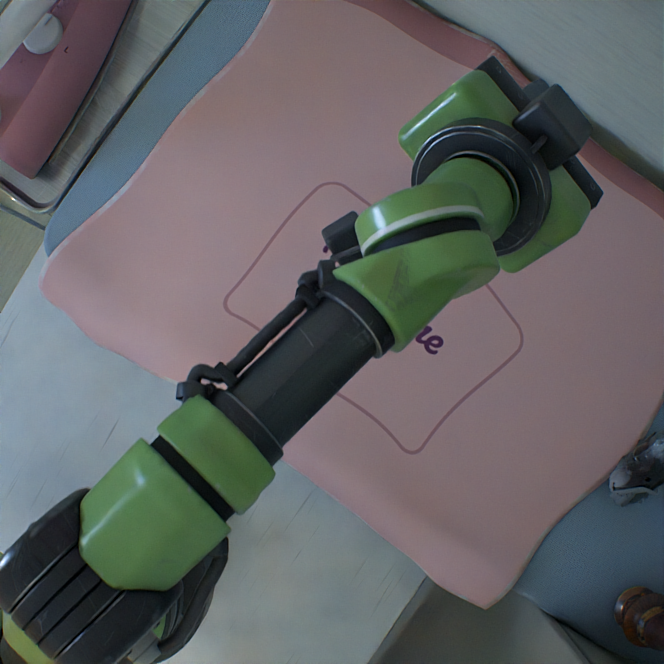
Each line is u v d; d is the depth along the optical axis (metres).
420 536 0.681
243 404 0.331
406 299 0.341
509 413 0.684
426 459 0.684
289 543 0.821
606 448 0.679
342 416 0.687
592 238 0.686
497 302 0.687
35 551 0.314
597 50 0.591
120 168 0.704
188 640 0.776
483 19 0.668
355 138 0.697
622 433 0.679
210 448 0.317
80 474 0.831
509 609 0.772
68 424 0.833
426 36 0.696
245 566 0.821
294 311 0.350
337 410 0.688
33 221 0.874
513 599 0.781
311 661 0.815
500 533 0.678
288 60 0.701
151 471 0.313
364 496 0.684
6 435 0.835
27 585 0.313
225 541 0.333
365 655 0.814
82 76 0.699
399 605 0.814
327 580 0.818
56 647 0.315
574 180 0.434
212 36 0.705
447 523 0.679
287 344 0.341
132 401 0.831
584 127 0.417
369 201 0.694
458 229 0.349
